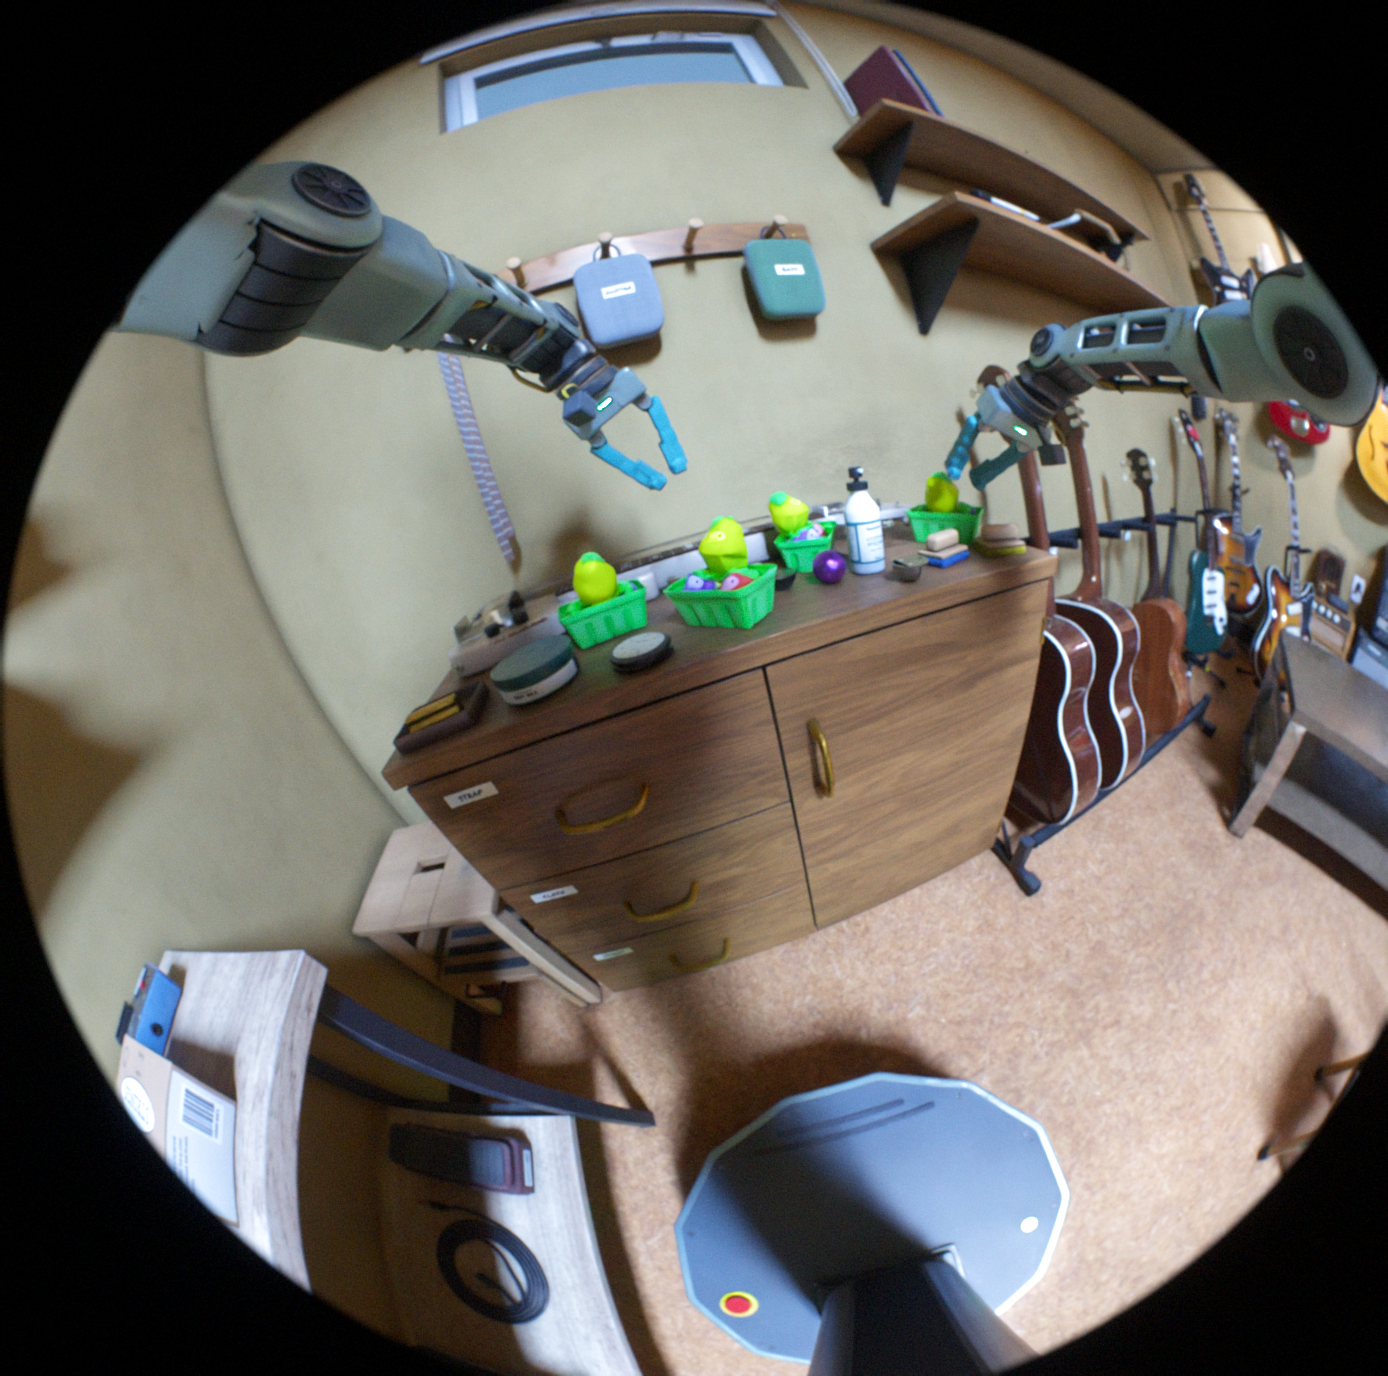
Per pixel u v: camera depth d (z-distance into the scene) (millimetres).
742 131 295
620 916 595
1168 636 773
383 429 490
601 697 405
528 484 628
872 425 709
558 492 650
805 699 474
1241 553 929
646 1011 795
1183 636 759
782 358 611
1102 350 183
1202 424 832
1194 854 646
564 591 590
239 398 302
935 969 732
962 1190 235
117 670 159
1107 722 752
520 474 615
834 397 667
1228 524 942
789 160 354
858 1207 258
